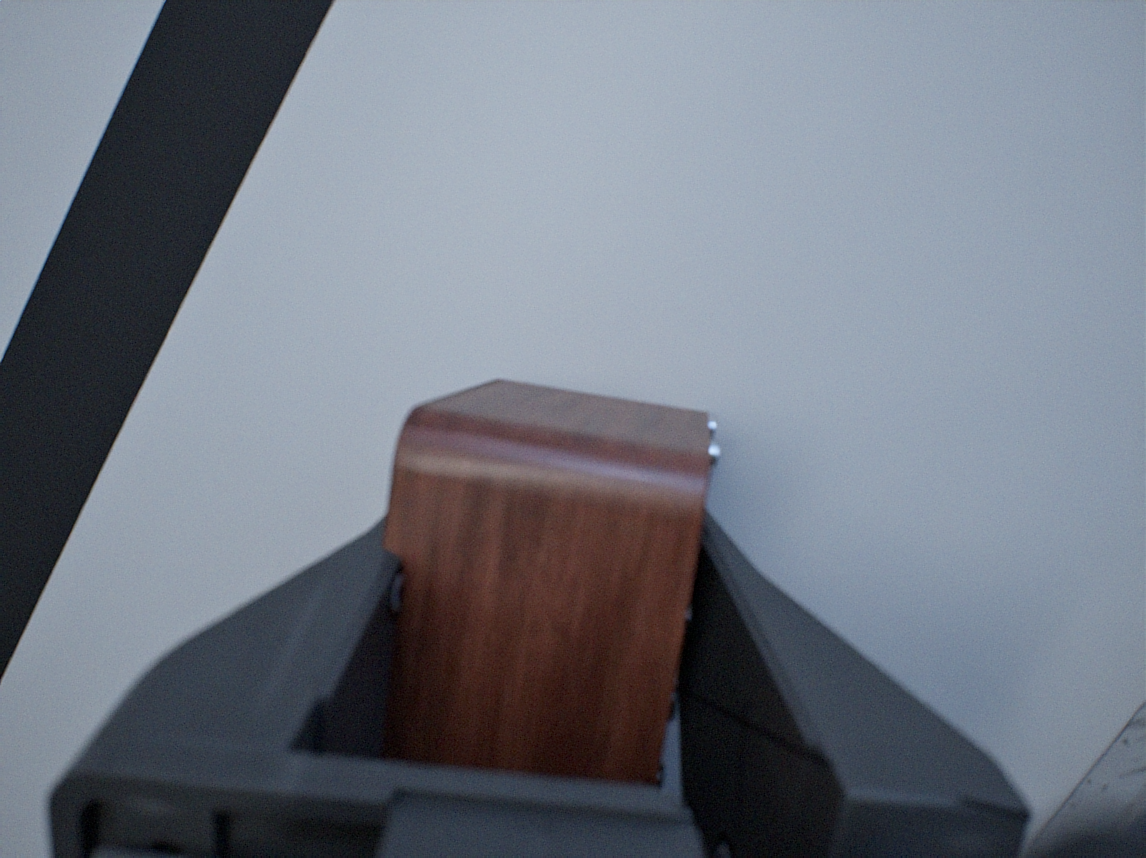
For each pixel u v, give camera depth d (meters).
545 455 0.121
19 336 0.207
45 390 0.208
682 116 0.177
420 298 0.190
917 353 0.175
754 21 0.172
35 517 0.213
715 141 0.177
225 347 0.199
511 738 0.125
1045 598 0.177
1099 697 0.178
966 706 0.183
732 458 0.184
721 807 0.120
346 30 0.186
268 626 0.101
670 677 0.120
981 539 0.178
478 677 0.124
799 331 0.179
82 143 0.199
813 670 0.107
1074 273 0.169
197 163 0.194
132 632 0.212
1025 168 0.168
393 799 0.079
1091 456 0.172
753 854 0.106
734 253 0.179
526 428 0.125
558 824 0.079
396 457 0.122
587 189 0.182
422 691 0.126
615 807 0.080
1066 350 0.171
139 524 0.208
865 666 0.110
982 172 0.169
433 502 0.122
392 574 0.119
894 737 0.096
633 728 0.122
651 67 0.177
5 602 0.217
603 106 0.179
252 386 0.199
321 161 0.190
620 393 0.186
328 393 0.196
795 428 0.181
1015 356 0.172
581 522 0.119
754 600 0.123
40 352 0.207
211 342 0.199
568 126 0.181
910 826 0.087
